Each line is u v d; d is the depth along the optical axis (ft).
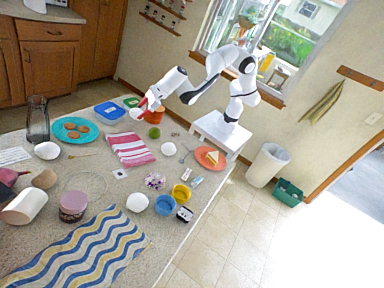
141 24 9.798
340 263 8.042
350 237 9.209
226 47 4.307
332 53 7.397
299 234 8.310
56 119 3.916
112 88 10.909
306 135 8.702
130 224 2.996
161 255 2.867
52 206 2.839
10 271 2.331
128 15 9.894
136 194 3.153
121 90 11.064
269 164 8.604
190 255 6.260
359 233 9.570
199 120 6.105
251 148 9.877
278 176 9.861
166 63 10.013
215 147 10.400
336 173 8.748
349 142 8.189
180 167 4.131
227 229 7.323
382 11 6.724
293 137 8.936
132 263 2.684
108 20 9.127
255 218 8.102
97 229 2.810
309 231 8.609
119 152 3.778
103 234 2.792
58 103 8.810
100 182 3.317
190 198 3.690
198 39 9.194
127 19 9.988
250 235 7.481
